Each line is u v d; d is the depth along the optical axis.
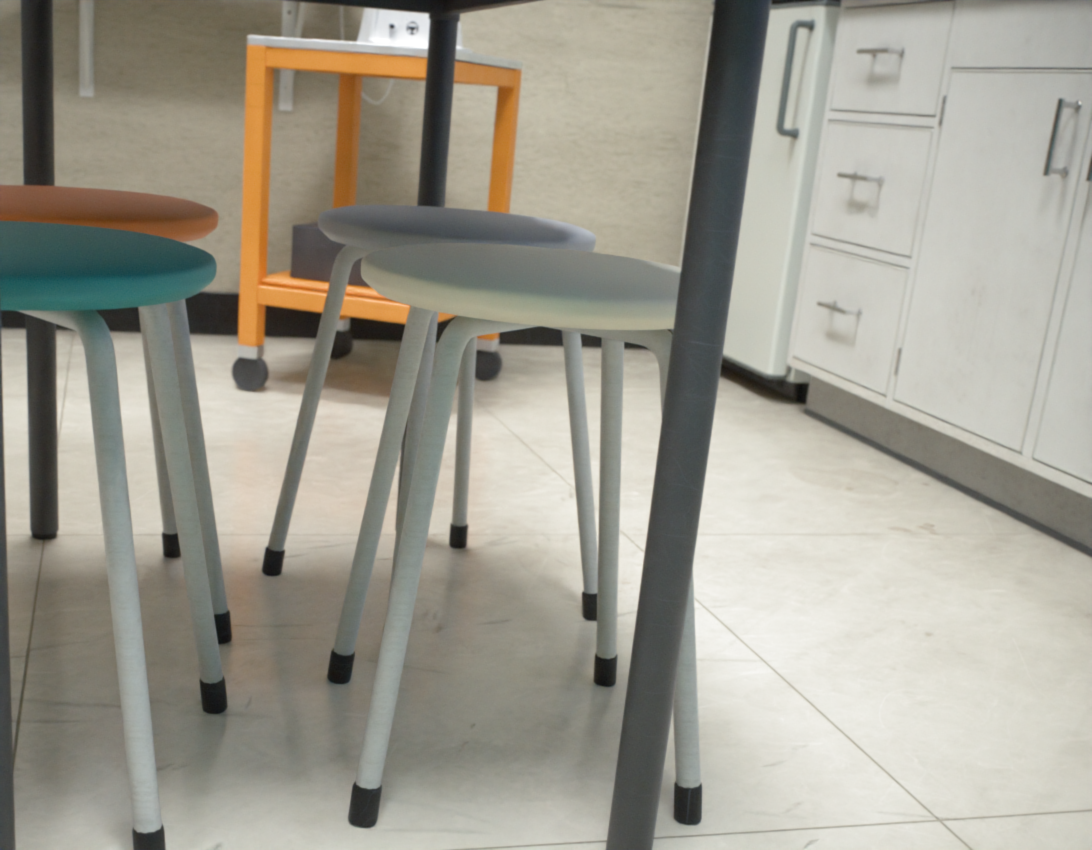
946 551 1.966
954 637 1.630
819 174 2.670
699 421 0.933
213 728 1.259
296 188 3.124
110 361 0.952
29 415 1.674
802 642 1.578
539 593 1.671
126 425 2.310
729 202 0.887
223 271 3.147
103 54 2.940
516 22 3.114
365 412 2.535
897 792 1.236
